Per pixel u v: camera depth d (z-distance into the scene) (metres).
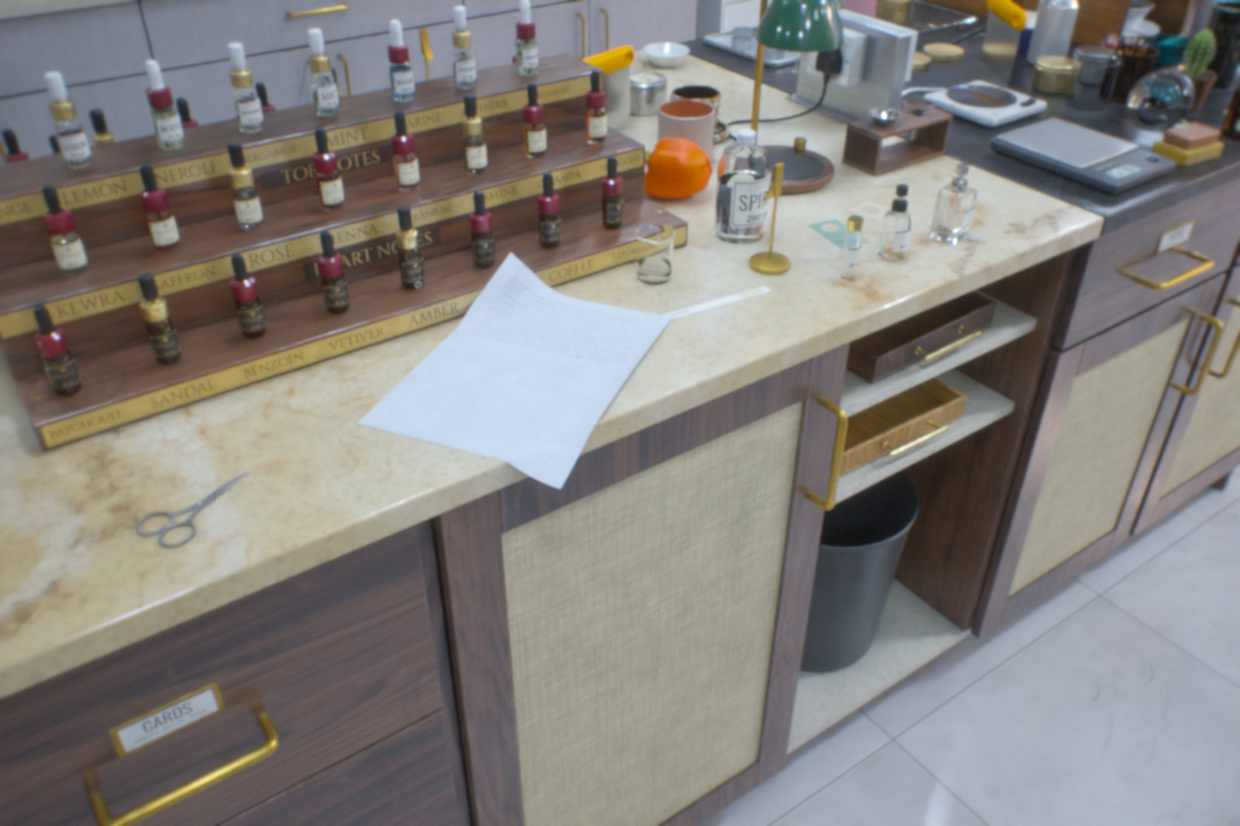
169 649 0.835
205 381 1.002
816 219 1.360
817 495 1.279
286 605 0.884
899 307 1.189
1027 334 1.525
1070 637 1.999
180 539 0.850
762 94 1.767
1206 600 2.081
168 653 0.836
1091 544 1.971
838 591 1.635
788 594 1.378
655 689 1.307
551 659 1.150
